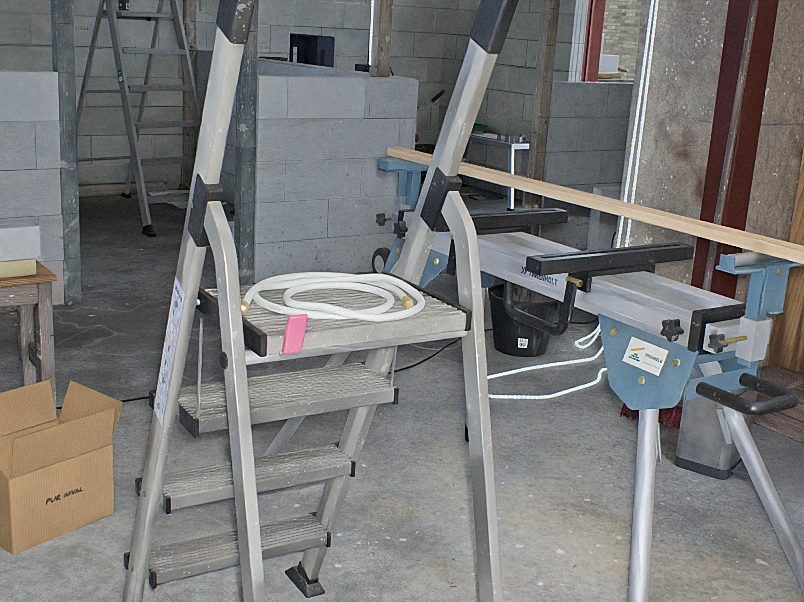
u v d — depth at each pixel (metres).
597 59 7.387
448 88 8.467
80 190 6.967
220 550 2.119
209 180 1.486
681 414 3.434
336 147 5.041
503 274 2.293
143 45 7.041
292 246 5.043
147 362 3.822
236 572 2.428
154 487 1.876
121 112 7.074
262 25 7.505
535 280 2.199
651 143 3.987
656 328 1.911
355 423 2.070
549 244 2.331
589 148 6.027
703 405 3.080
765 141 3.816
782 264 1.760
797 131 3.913
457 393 3.692
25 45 6.600
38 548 2.479
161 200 5.965
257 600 1.481
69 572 2.383
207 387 1.847
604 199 2.086
